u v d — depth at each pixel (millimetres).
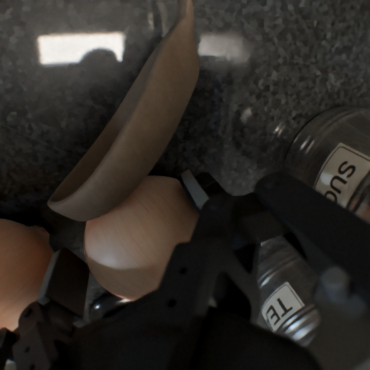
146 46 123
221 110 153
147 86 75
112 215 115
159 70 77
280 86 153
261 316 330
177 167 167
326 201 59
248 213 79
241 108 155
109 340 60
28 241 129
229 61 137
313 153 158
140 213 111
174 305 55
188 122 152
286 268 228
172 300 55
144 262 105
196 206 91
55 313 95
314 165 156
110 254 109
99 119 138
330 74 156
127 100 130
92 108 134
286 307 205
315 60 148
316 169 154
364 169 124
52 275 107
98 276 116
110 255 109
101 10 108
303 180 167
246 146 171
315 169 155
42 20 104
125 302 214
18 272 114
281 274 227
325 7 130
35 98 123
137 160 77
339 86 162
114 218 114
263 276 239
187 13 85
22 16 100
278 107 161
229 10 121
